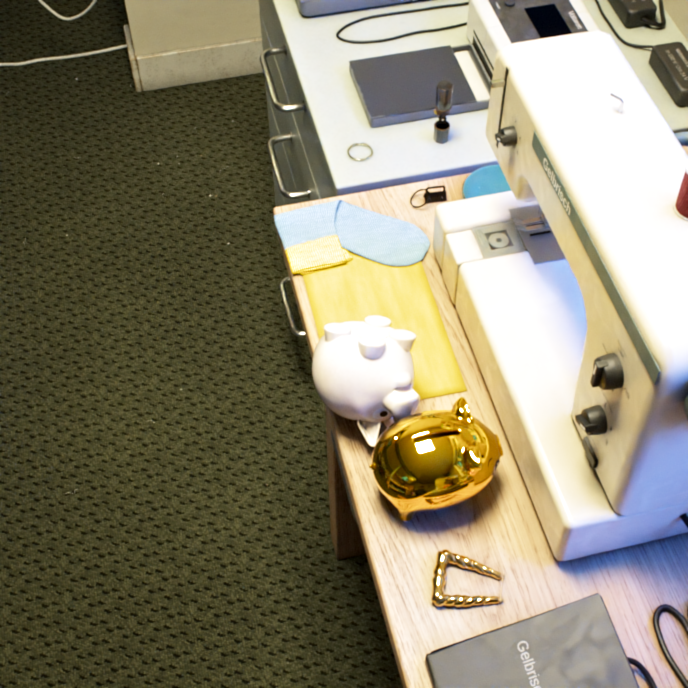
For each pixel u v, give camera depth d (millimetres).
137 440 1935
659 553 977
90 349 2062
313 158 1501
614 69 949
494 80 967
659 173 868
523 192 999
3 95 2522
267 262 2198
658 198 851
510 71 959
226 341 2073
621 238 824
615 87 934
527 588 957
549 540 966
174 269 2187
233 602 1745
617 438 868
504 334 1037
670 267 806
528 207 1141
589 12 1477
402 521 998
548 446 959
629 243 821
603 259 827
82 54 2604
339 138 1321
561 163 883
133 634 1712
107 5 2737
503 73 971
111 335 2083
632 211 842
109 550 1802
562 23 1347
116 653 1693
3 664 1682
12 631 1715
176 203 2302
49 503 1857
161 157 2391
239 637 1709
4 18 2704
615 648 864
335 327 1019
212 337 2079
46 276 2176
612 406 866
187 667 1679
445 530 992
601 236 831
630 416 833
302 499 1861
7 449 1924
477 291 1070
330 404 1022
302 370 2030
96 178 2350
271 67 1774
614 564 971
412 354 1115
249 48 2506
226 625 1721
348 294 1165
